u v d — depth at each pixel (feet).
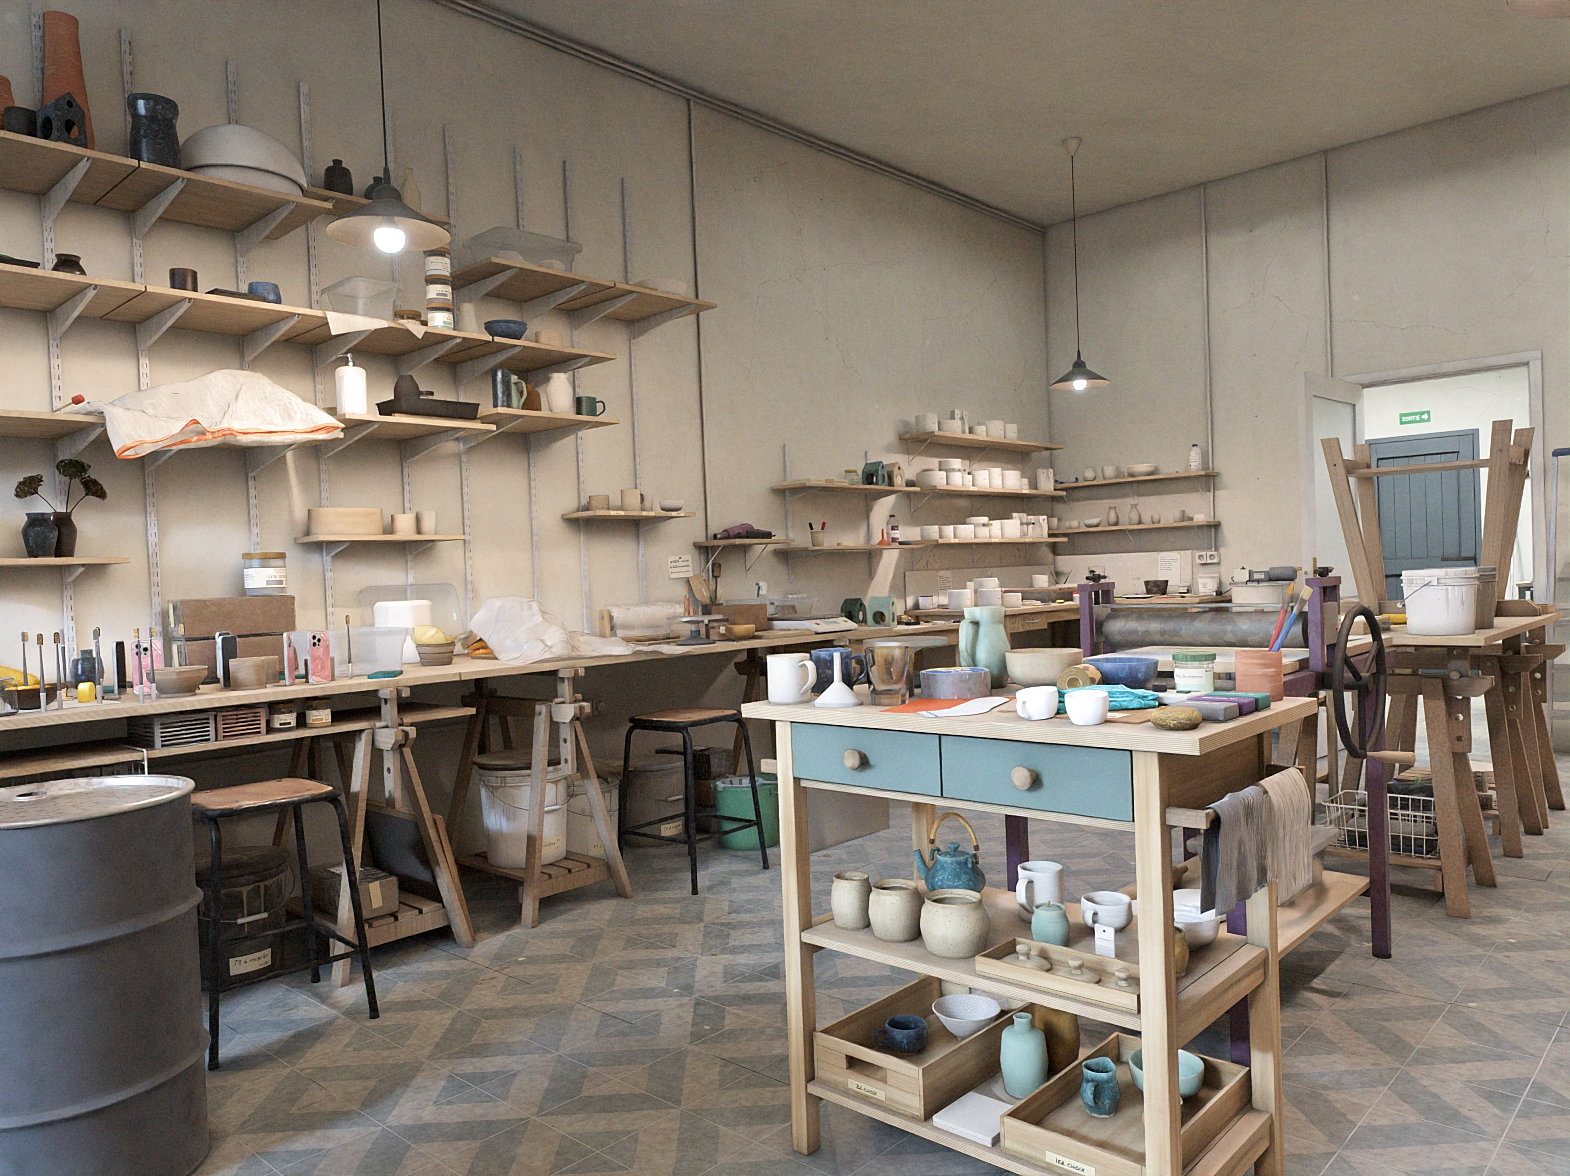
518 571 15.026
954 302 22.808
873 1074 6.920
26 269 9.665
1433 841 11.723
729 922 11.606
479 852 13.244
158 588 11.702
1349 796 14.155
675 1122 7.396
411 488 13.892
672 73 16.960
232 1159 7.144
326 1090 8.077
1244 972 6.033
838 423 20.027
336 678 11.024
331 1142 7.313
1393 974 9.466
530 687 15.141
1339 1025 8.492
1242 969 6.013
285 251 12.781
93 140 10.950
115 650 10.020
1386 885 9.817
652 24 15.434
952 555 22.629
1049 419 25.598
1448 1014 8.613
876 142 20.029
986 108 18.729
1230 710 5.464
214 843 8.643
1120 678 6.546
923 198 22.056
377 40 13.642
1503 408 30.100
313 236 12.970
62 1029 6.363
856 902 6.838
